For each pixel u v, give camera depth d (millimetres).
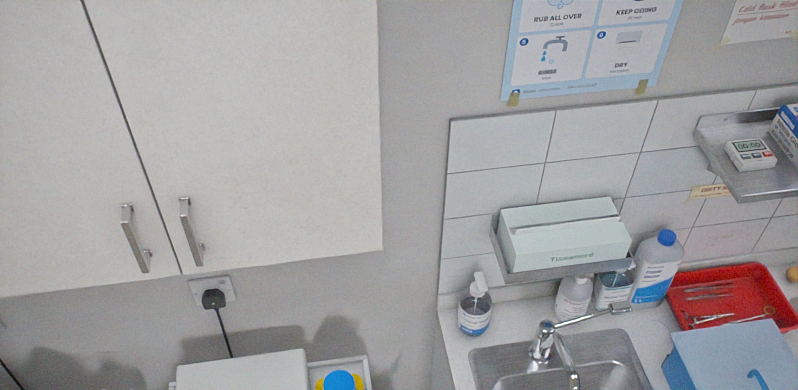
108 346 1639
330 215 1007
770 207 1655
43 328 1550
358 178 962
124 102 810
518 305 1743
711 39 1267
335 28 785
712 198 1593
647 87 1326
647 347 1667
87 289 1480
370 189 982
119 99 817
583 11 1173
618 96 1331
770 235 1741
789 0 1230
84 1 714
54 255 973
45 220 923
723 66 1319
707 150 1377
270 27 771
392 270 1608
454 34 1167
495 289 1702
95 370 1701
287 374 1545
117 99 808
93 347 1632
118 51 761
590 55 1244
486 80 1250
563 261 1448
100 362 1680
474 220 1509
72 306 1512
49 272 996
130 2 723
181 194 929
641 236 1654
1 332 1536
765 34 1277
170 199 933
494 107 1299
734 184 1304
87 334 1592
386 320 1752
